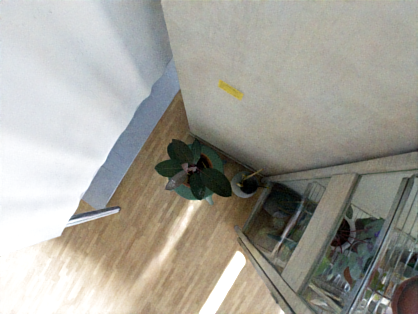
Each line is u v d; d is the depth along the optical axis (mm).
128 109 835
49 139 522
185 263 1507
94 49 511
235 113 799
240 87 603
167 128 1624
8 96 368
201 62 589
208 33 456
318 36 315
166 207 1553
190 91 838
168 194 1565
